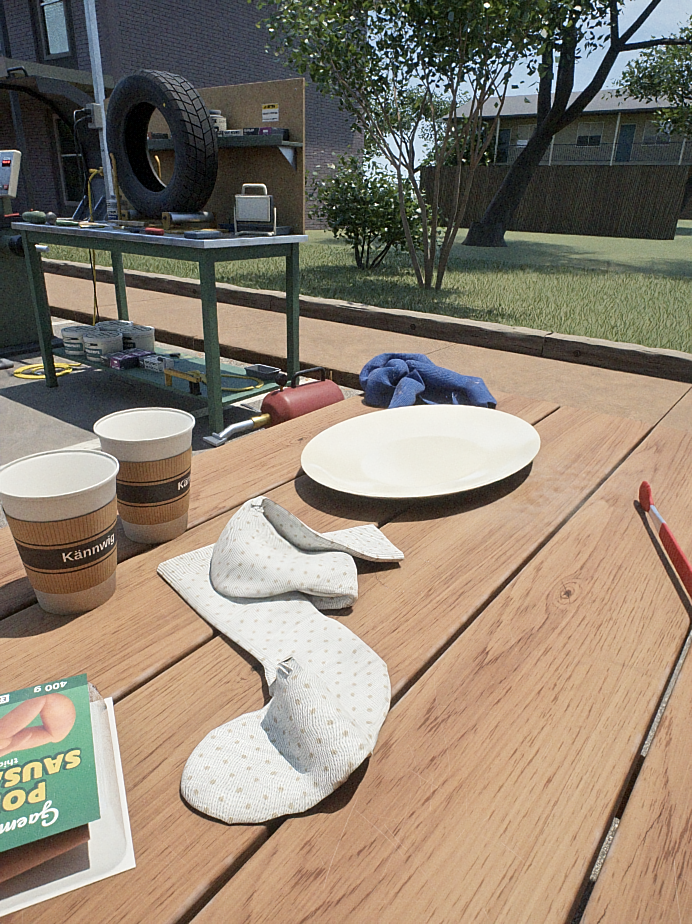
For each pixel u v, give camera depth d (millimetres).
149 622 493
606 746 392
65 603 493
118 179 2912
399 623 499
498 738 396
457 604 524
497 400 1050
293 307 2970
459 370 3758
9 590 527
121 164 2879
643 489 689
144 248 2718
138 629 485
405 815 345
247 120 2862
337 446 803
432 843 330
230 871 321
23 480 503
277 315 5275
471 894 307
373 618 504
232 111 2899
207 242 2440
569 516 691
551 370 3810
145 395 3490
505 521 660
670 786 366
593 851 330
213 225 2952
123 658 455
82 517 464
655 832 339
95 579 495
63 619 494
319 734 350
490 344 4319
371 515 665
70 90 3745
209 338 2621
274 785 349
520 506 693
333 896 304
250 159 2920
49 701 372
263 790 346
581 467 797
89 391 3534
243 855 327
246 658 458
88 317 5209
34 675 437
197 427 3042
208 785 348
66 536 464
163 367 3204
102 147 3562
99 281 6904
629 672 454
